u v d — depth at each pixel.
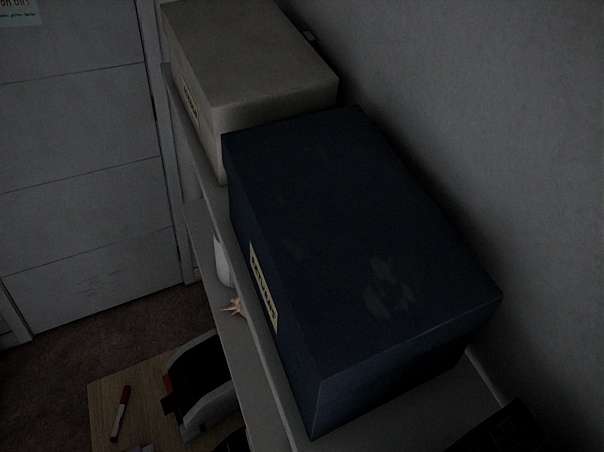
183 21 0.626
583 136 0.301
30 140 1.664
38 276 2.054
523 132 0.346
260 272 0.431
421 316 0.340
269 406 0.706
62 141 1.723
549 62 0.313
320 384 0.302
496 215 0.391
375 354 0.316
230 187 0.495
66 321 2.308
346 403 0.361
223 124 0.516
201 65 0.552
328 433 0.387
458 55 0.393
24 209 1.820
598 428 0.339
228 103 0.503
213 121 0.506
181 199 2.151
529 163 0.347
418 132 0.471
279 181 0.426
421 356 0.374
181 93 0.685
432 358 0.391
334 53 0.609
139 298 2.467
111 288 2.317
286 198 0.411
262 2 0.692
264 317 0.457
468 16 0.373
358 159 0.459
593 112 0.291
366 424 0.395
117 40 1.595
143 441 1.151
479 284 0.366
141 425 1.176
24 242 1.912
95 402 1.204
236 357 0.755
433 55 0.424
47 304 2.180
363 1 0.516
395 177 0.445
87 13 1.499
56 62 1.545
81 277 2.178
